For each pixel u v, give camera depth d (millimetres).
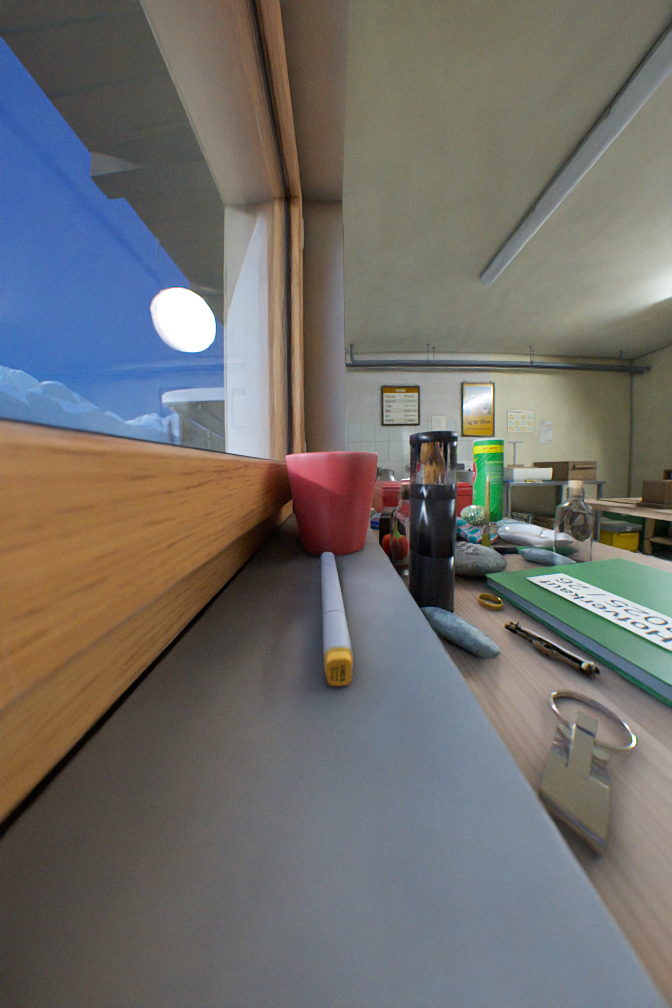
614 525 2693
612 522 2821
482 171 1125
